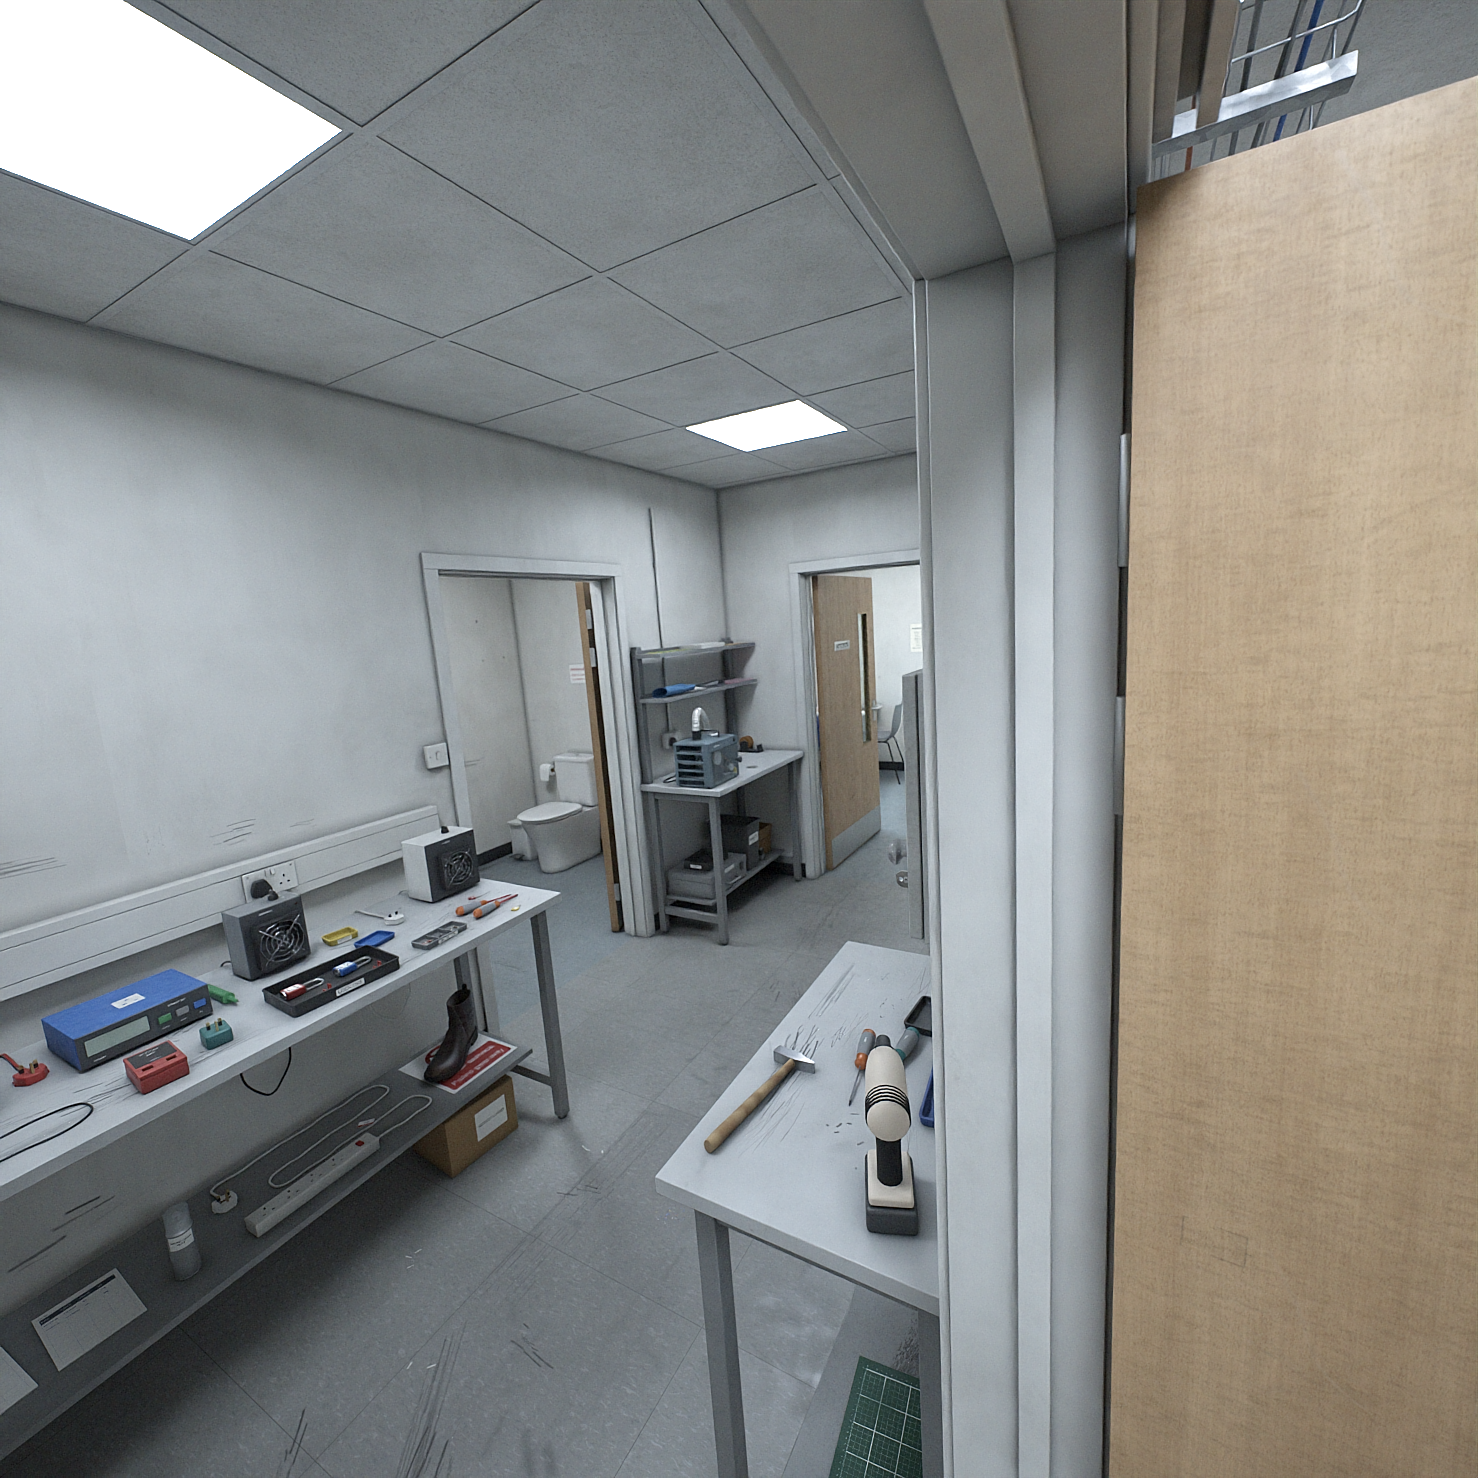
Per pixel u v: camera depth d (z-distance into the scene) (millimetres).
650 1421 1495
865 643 5109
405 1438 1494
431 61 1023
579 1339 1679
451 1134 2199
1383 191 402
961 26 312
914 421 3142
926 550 623
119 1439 1530
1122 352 519
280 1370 1654
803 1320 1688
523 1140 2356
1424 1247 480
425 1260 1923
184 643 1933
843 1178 1072
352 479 2342
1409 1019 462
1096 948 602
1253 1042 510
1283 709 467
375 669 2426
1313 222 419
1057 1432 702
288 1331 1748
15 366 1631
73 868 1738
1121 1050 558
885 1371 1379
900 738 7397
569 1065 2749
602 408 2661
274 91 1059
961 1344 740
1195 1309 564
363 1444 1488
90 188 1245
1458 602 416
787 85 365
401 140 1178
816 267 1701
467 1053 2424
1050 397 537
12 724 1638
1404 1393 501
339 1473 1439
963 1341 738
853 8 312
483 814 5263
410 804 2555
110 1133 1304
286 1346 1710
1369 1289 501
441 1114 2136
